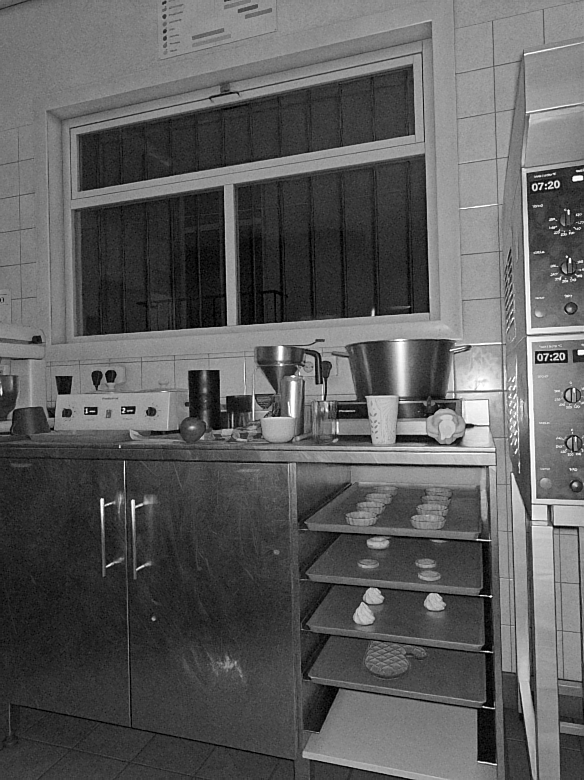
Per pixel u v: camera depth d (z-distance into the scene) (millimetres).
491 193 1773
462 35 1802
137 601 1433
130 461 1441
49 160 2348
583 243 1005
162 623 1409
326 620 1358
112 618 1458
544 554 1034
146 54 2190
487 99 1778
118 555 1452
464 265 1799
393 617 1365
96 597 1474
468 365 1794
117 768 1511
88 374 2272
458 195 1801
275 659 1310
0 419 1918
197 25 2115
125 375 2214
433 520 1327
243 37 2053
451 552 1492
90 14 2276
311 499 1429
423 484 1785
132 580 1438
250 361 2040
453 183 1803
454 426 1185
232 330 2156
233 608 1346
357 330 1904
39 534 1536
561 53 900
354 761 1270
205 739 1369
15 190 2396
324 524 1276
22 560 1555
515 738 1595
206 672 1369
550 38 1718
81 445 1467
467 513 1427
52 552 1521
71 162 2411
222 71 2086
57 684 1515
